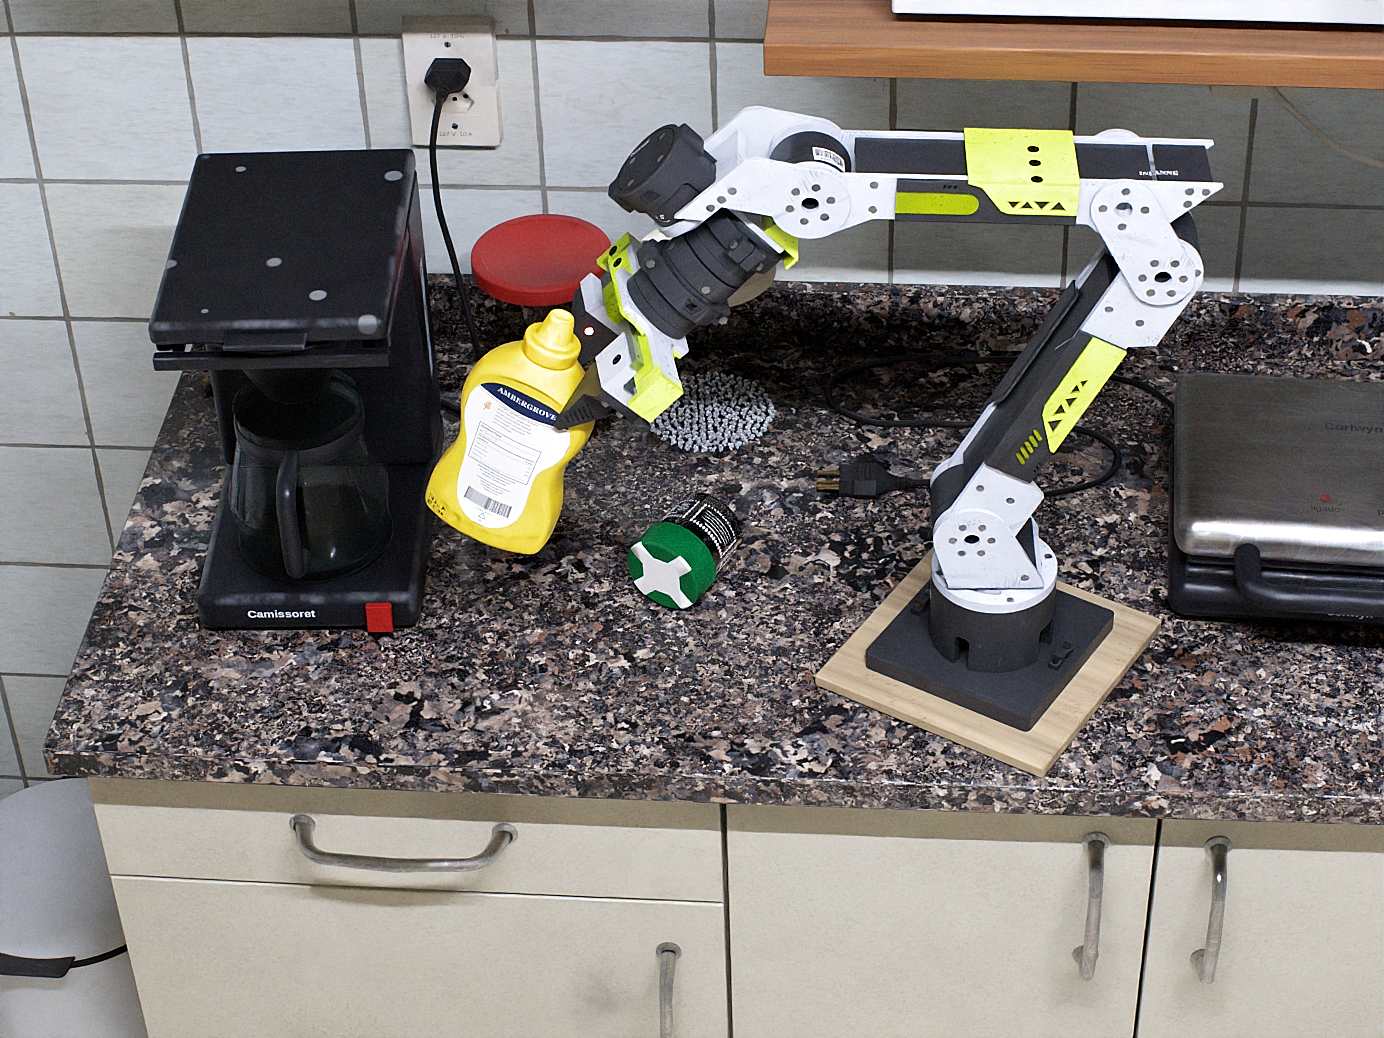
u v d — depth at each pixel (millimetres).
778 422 2435
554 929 2272
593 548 2311
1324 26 1896
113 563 2315
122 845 2255
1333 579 2174
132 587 2291
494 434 2015
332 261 2113
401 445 2325
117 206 2511
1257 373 2469
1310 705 2137
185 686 2195
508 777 2118
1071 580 2260
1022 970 2255
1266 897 2181
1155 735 2118
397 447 2326
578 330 2021
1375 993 2239
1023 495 2053
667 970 2258
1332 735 2111
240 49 2398
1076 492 2348
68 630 2841
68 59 2418
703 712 2154
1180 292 1931
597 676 2190
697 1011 2320
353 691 2185
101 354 2617
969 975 2264
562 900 2249
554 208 2473
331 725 2156
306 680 2197
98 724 2164
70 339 2609
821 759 2110
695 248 1939
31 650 2864
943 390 2464
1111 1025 2288
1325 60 1866
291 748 2137
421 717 2160
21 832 2795
